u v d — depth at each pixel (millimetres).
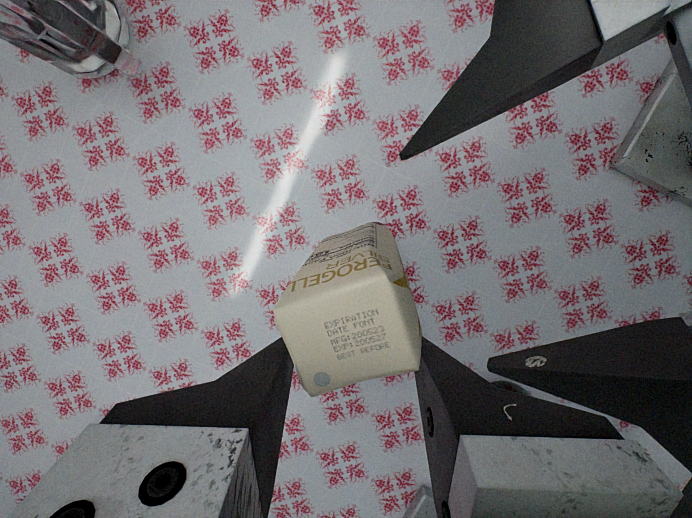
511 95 90
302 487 327
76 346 321
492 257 293
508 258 292
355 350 100
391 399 312
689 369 87
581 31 76
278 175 293
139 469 65
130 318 315
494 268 294
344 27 277
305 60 281
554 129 278
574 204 284
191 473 65
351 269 103
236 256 303
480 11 271
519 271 293
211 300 309
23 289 317
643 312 292
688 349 94
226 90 287
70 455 68
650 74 270
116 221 305
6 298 318
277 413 101
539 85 91
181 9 281
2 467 340
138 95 291
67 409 329
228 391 89
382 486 323
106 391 325
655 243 285
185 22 282
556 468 65
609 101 274
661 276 288
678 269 287
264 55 282
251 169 294
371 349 100
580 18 76
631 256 287
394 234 294
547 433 75
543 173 283
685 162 263
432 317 301
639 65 270
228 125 290
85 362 322
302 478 326
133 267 309
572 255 289
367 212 293
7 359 326
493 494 62
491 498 63
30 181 304
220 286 307
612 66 271
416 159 286
